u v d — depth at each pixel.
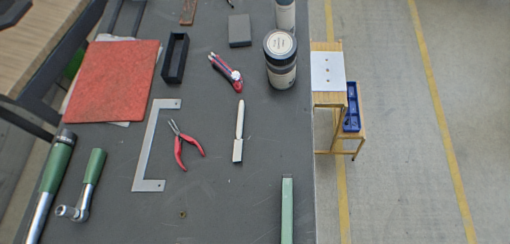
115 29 0.495
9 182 1.252
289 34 0.397
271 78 0.429
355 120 1.176
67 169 0.386
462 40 1.730
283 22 0.449
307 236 0.356
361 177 1.341
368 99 1.530
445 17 1.811
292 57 0.389
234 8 0.525
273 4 0.532
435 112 1.505
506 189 1.333
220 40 0.491
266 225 0.361
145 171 0.387
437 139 1.437
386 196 1.305
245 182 0.384
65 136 0.383
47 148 1.364
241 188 0.380
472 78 1.608
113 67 0.452
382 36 1.728
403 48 1.691
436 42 1.718
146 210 0.365
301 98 0.444
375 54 1.665
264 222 0.362
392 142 1.423
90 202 0.364
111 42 0.474
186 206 0.368
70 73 1.424
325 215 1.261
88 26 0.559
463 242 1.227
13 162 1.270
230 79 0.441
